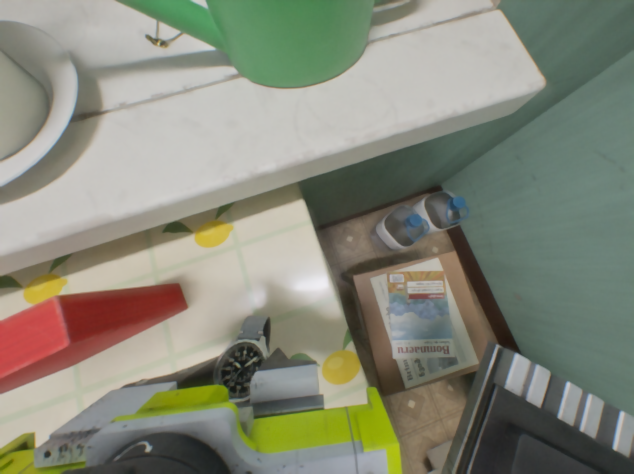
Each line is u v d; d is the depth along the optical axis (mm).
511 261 755
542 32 256
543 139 546
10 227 151
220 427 78
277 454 83
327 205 666
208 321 253
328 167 194
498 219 750
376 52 188
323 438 88
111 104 172
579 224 532
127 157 164
